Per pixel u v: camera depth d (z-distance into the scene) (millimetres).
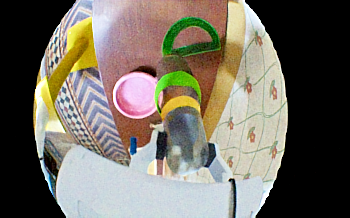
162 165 672
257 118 164
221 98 314
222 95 307
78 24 614
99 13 154
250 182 66
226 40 235
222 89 303
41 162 157
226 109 290
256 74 152
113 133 1784
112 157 2336
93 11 142
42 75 606
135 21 192
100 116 1504
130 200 57
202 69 289
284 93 54
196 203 60
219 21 193
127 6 163
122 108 314
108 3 144
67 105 1258
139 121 393
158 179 72
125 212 51
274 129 103
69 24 534
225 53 256
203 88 332
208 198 62
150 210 55
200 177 480
